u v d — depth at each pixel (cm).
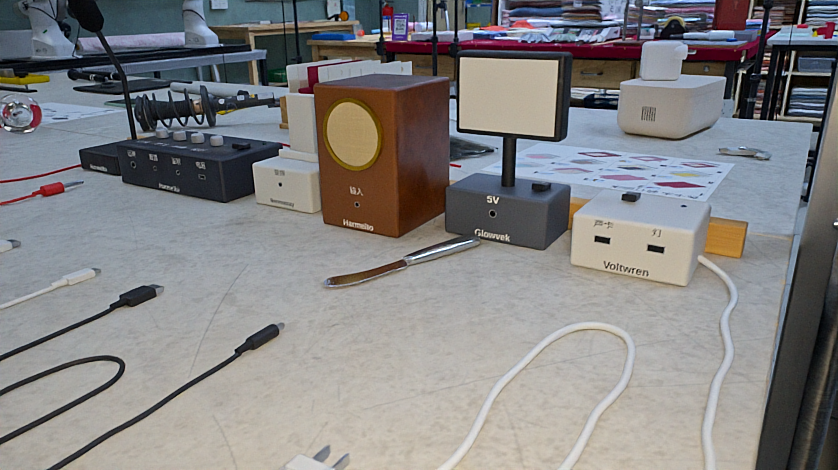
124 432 35.8
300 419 36.6
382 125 60.7
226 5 548.7
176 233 66.9
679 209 55.7
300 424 36.1
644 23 396.7
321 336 45.6
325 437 35.0
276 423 36.3
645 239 52.6
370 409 37.3
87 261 59.9
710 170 87.2
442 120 67.5
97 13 86.1
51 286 53.8
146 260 59.9
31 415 37.4
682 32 346.1
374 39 414.8
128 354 43.8
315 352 43.6
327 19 667.2
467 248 60.8
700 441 34.2
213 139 81.0
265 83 400.1
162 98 165.0
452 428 35.6
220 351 43.9
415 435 35.0
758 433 34.9
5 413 37.7
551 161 93.6
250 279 55.3
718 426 35.4
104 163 90.5
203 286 54.1
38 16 285.6
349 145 63.1
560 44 332.6
